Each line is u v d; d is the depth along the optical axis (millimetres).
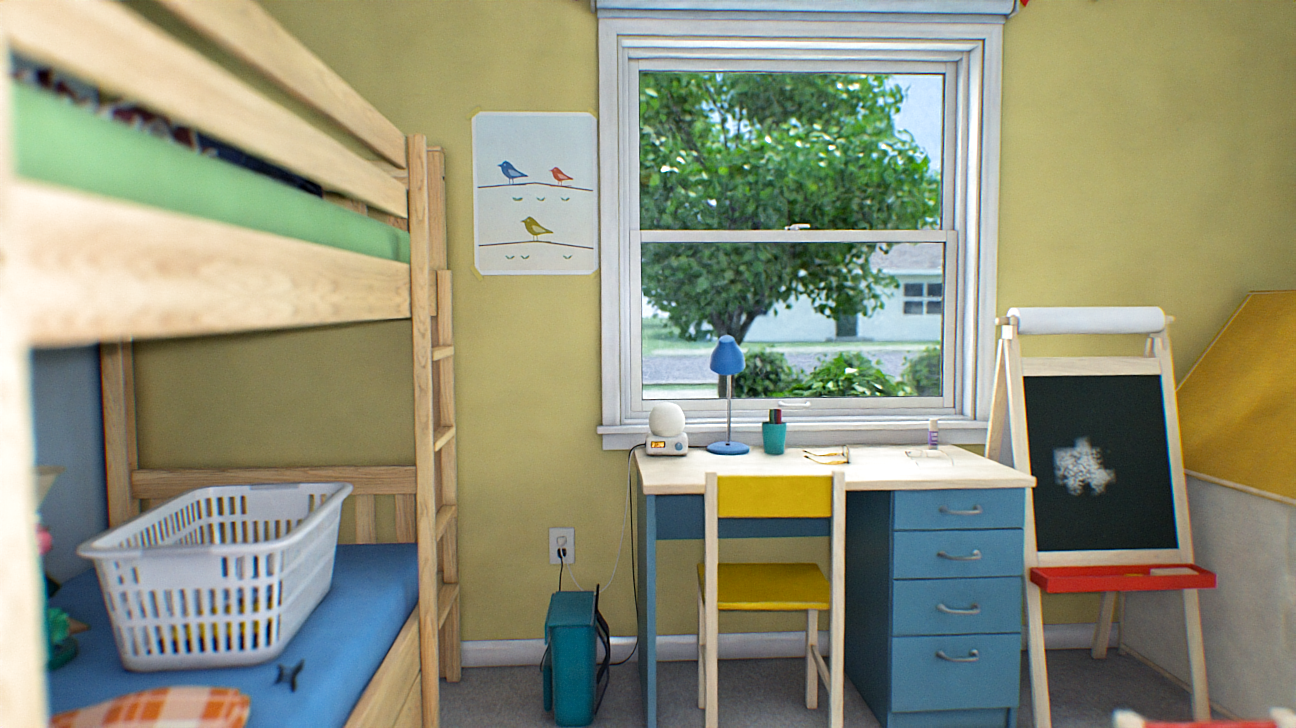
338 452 2673
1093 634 2853
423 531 2224
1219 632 2361
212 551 1611
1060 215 2755
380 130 1895
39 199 725
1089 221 2762
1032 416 2389
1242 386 2507
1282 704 2145
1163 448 2397
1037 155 2737
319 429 2665
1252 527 2238
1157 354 2438
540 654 2746
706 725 2114
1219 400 2553
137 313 878
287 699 1552
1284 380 2380
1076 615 2857
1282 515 2141
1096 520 2357
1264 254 2805
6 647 657
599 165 2657
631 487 2736
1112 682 2595
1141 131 2751
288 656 1743
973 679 2271
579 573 2747
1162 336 2433
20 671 673
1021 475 2237
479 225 2647
